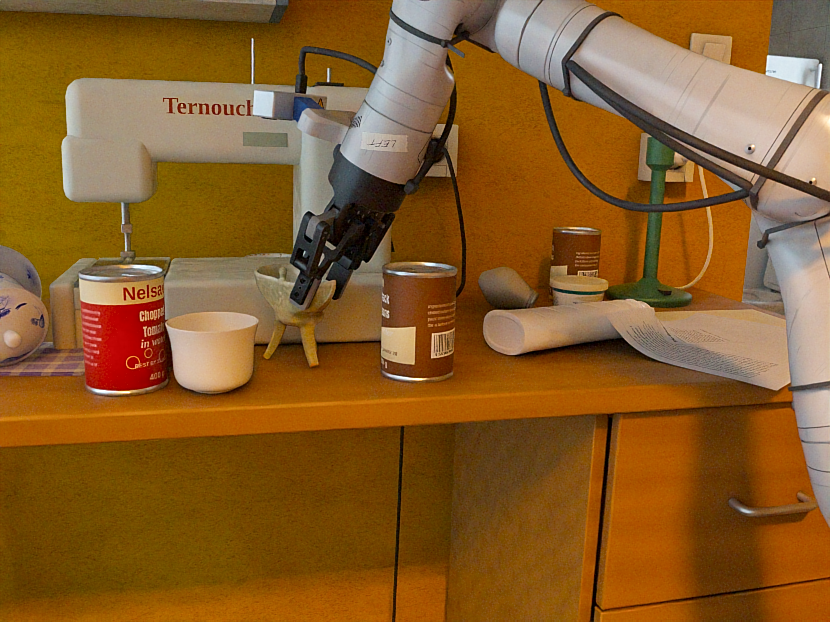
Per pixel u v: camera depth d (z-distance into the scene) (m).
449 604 1.353
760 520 0.862
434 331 0.752
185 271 0.908
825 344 0.534
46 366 0.770
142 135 0.849
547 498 0.929
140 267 0.741
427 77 0.667
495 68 1.247
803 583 0.900
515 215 1.307
